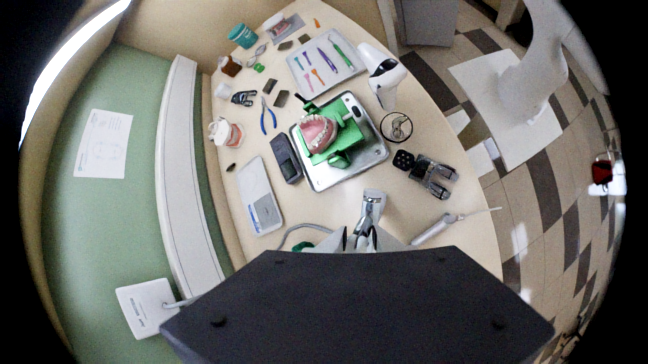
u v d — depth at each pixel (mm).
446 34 733
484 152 817
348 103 327
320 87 355
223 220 451
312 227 353
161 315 161
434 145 260
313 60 366
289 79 400
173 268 249
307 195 367
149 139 315
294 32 405
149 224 261
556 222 455
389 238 134
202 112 523
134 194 246
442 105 951
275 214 399
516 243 670
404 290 54
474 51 756
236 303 50
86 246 97
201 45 449
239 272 75
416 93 270
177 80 388
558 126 151
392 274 68
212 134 437
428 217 264
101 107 162
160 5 166
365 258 88
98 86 136
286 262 89
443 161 253
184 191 333
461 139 679
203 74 579
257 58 469
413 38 917
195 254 295
